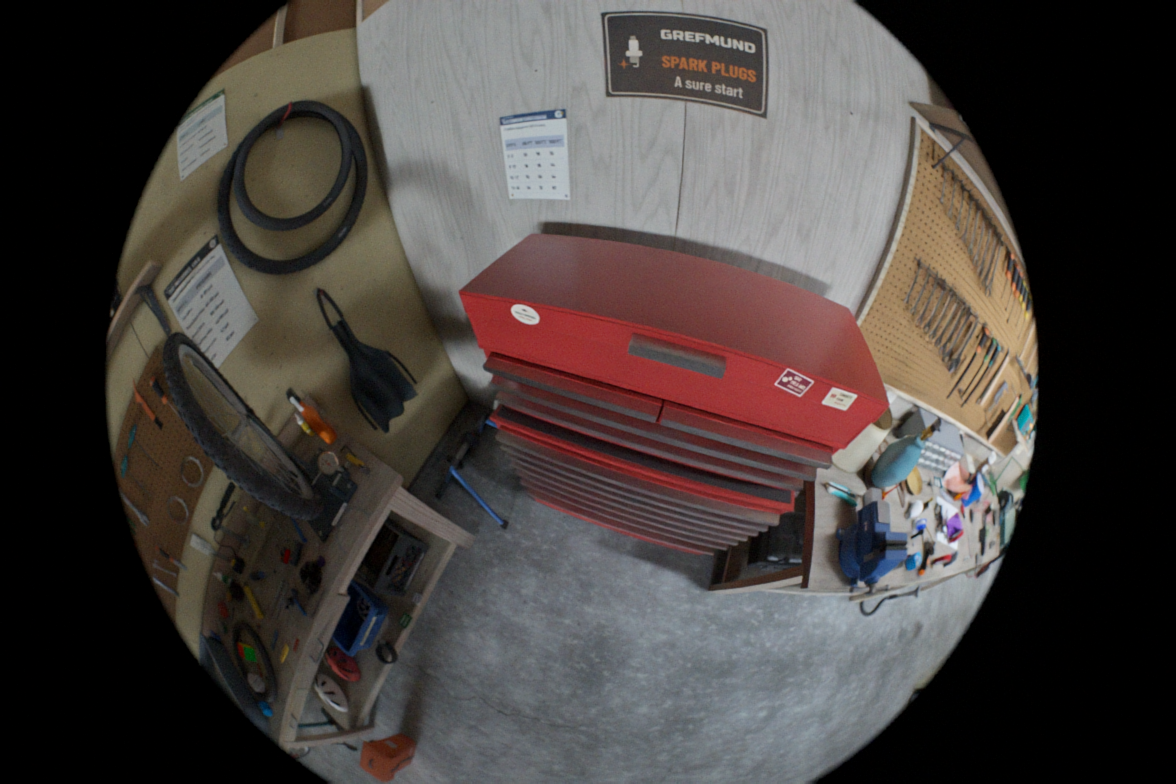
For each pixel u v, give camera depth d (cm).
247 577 38.2
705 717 61.6
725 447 55.1
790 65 22.5
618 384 58.3
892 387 59.8
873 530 39.4
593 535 142.1
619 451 76.3
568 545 139.1
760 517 61.4
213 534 33.6
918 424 52.5
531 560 134.1
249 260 45.2
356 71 44.4
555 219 82.3
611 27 32.2
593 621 110.6
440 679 83.4
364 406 113.5
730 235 64.2
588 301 50.1
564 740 61.4
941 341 36.7
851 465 60.6
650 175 61.8
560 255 63.6
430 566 115.1
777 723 41.0
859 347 39.5
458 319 140.1
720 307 47.8
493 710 73.8
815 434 44.1
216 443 20.3
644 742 56.6
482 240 98.3
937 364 41.4
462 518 150.1
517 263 62.4
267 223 44.6
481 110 59.6
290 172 48.7
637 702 76.4
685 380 50.0
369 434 124.0
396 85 53.2
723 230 64.2
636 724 66.4
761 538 104.1
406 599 101.5
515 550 137.9
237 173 24.7
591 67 43.3
